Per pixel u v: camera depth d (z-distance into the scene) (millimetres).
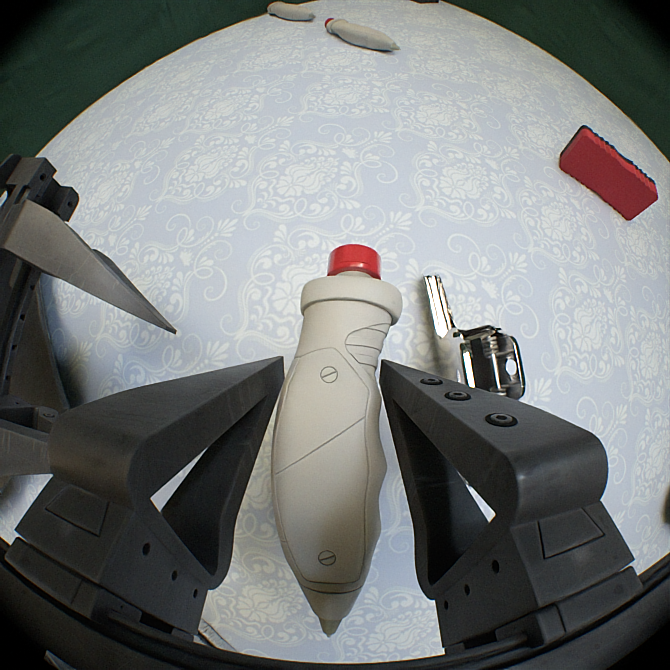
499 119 242
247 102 253
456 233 205
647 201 173
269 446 173
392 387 89
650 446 156
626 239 205
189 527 55
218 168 227
